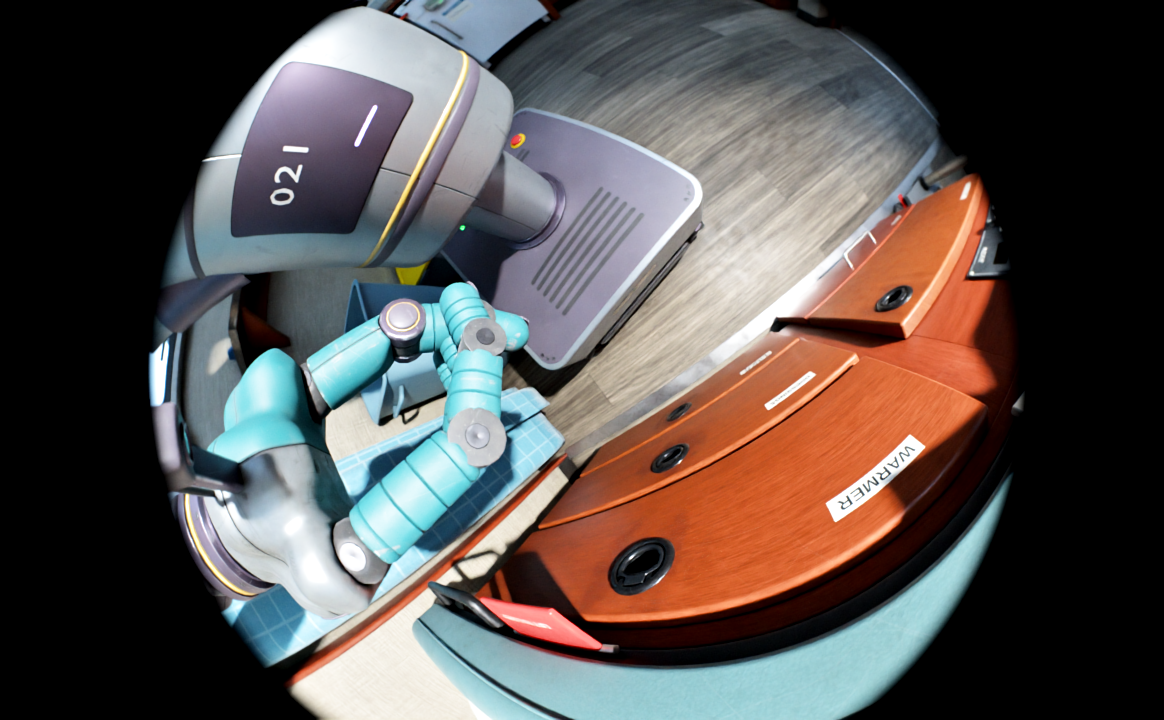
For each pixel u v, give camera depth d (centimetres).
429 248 25.7
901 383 8.7
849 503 7.6
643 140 59.0
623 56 47.4
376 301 47.9
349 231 14.5
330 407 9.5
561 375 89.6
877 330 16.2
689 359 70.7
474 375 11.5
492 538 54.3
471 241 59.7
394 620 22.9
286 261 11.0
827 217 42.1
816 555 7.1
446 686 17.0
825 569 6.0
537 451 63.1
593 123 63.0
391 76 5.6
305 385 7.9
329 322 54.1
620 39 43.1
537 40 53.8
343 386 10.0
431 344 15.0
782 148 41.2
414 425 65.6
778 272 54.3
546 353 56.8
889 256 18.7
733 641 6.7
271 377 5.2
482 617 14.6
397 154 12.1
